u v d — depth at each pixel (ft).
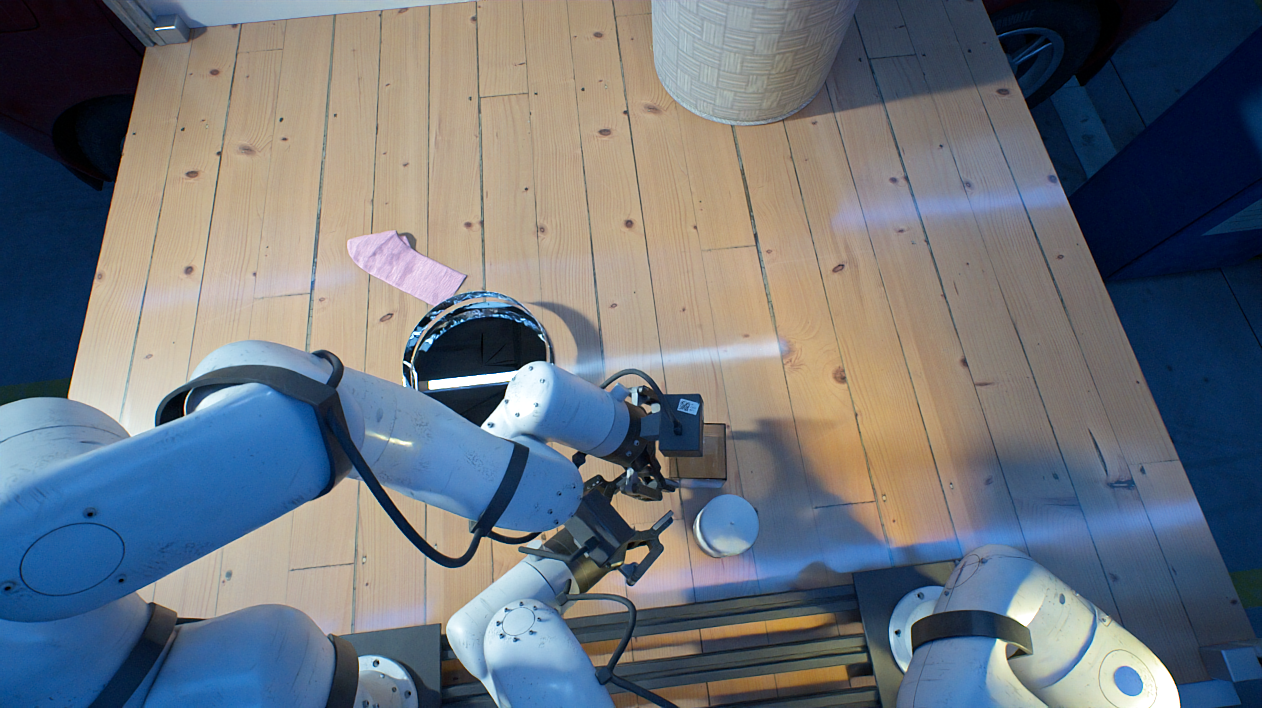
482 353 3.077
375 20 3.901
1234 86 4.717
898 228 3.307
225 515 1.130
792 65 3.133
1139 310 6.255
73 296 6.487
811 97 3.593
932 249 3.259
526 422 1.972
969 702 1.415
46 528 0.947
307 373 1.253
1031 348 3.053
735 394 2.991
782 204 3.372
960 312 3.128
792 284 3.198
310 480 1.235
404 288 3.213
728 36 2.965
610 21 3.869
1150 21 5.753
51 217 6.841
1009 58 5.915
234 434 1.120
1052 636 1.563
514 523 1.781
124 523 1.016
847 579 2.685
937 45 3.760
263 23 3.905
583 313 3.156
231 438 1.116
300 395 1.181
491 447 1.703
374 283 3.235
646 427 2.302
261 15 3.872
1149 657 1.571
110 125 5.219
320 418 1.191
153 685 1.305
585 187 3.429
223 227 3.371
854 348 3.067
